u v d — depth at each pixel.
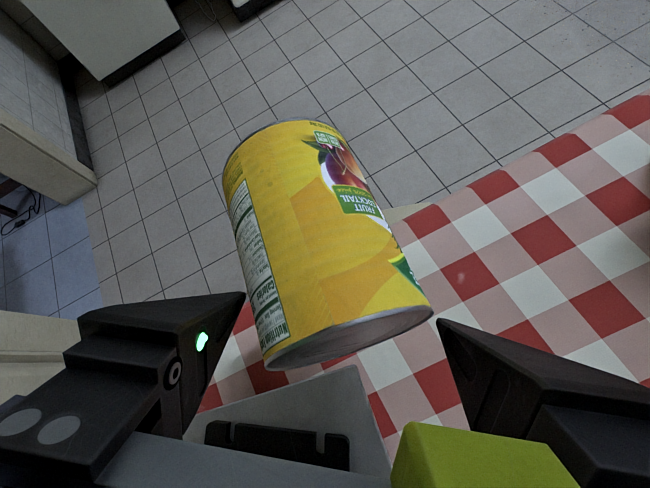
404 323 0.126
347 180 0.124
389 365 0.256
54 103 1.557
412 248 0.280
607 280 0.234
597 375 0.069
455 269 0.265
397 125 1.192
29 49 1.592
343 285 0.099
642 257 0.233
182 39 1.695
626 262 0.235
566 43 1.109
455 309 0.256
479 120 1.110
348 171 0.128
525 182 0.272
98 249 1.409
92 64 1.576
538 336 0.235
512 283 0.251
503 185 0.276
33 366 0.769
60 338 0.866
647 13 1.064
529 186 0.270
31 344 0.781
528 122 1.061
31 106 1.368
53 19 1.371
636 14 1.073
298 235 0.110
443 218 0.281
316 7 1.503
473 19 1.244
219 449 0.054
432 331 0.255
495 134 1.079
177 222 1.335
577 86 1.053
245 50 1.546
